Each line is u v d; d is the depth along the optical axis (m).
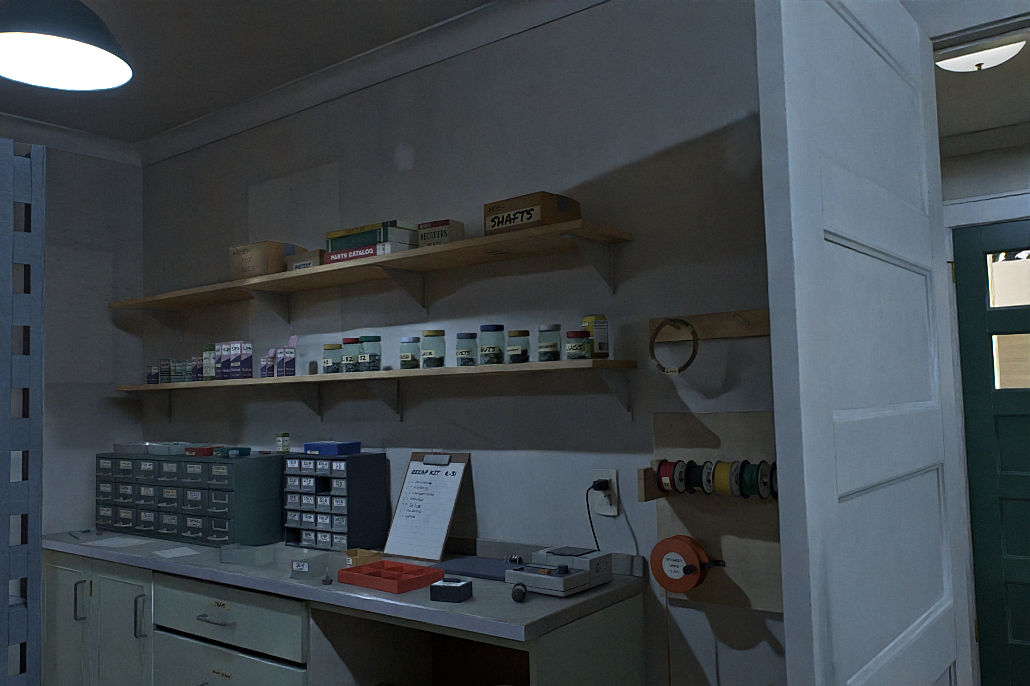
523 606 1.782
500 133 2.365
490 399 2.353
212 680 2.297
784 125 1.025
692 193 1.998
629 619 1.963
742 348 1.908
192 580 2.376
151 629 2.495
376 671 2.250
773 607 1.826
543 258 2.258
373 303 2.657
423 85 2.556
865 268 1.274
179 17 2.344
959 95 3.163
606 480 2.094
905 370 1.412
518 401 2.293
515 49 2.342
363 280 2.652
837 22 1.242
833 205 1.140
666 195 2.040
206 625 2.324
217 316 3.178
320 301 2.815
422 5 2.313
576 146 2.206
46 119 3.143
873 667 1.167
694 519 1.946
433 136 2.523
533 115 2.296
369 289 2.671
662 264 2.040
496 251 2.186
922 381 1.495
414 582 1.962
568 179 2.217
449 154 2.481
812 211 1.073
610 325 2.123
